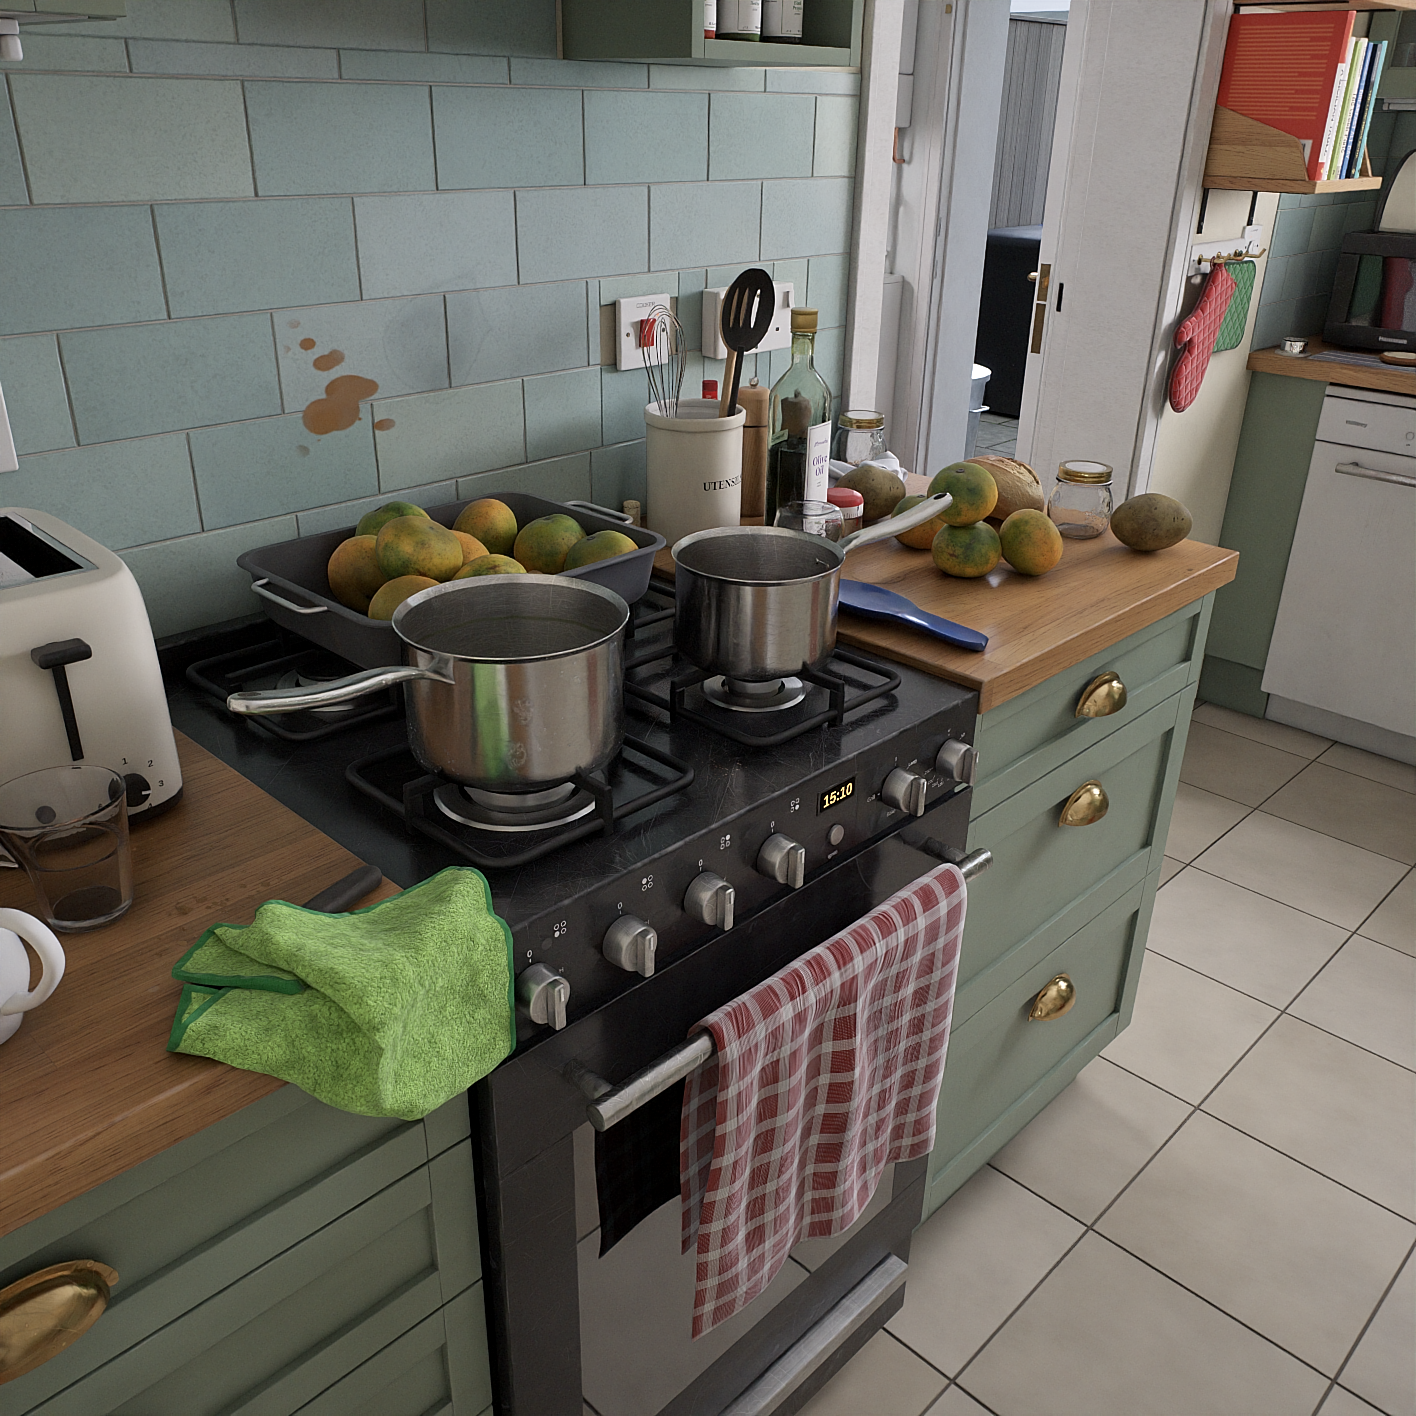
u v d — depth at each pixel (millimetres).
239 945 786
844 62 1430
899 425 4461
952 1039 1489
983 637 1315
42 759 884
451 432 1439
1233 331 2787
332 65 1214
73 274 1108
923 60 3990
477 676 911
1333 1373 1582
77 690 887
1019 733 1385
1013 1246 1749
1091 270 2632
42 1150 665
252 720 1122
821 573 1223
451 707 928
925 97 4023
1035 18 6235
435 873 927
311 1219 840
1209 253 2623
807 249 1768
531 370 1492
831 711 1150
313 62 1200
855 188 1799
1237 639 3221
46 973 701
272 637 1301
